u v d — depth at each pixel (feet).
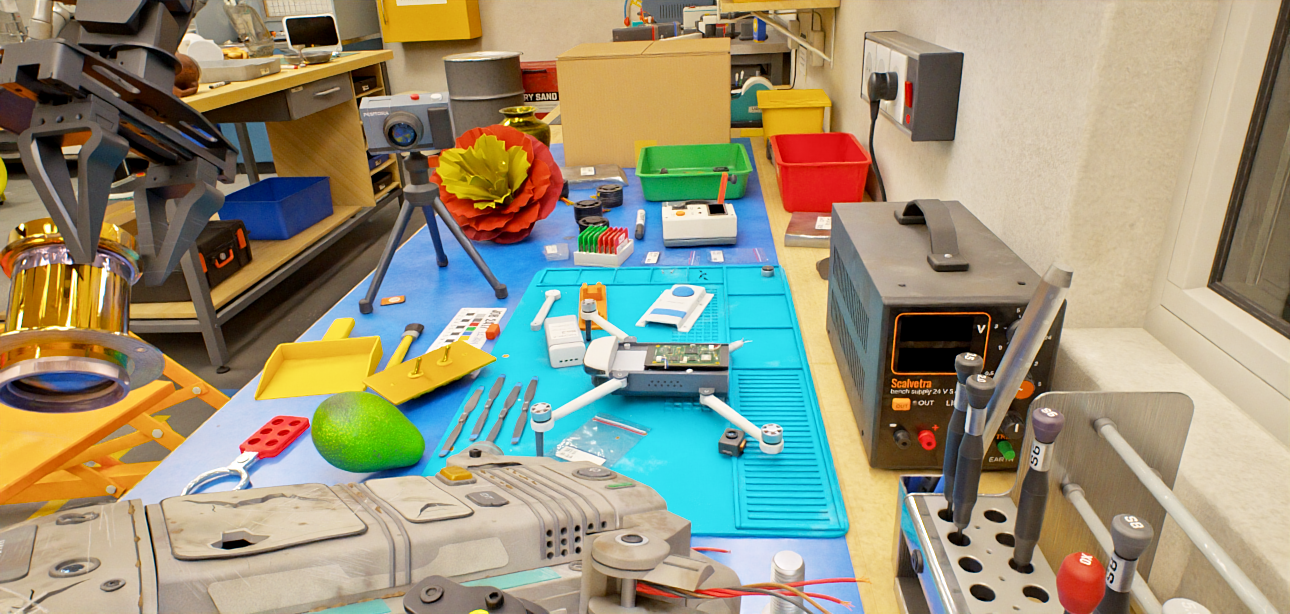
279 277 9.252
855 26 4.960
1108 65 1.867
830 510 1.902
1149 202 1.993
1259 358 1.674
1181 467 1.559
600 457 2.143
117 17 1.546
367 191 11.807
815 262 3.535
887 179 4.110
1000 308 1.832
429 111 2.994
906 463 2.024
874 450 2.018
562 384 2.552
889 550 1.787
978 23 2.689
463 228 3.977
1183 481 1.546
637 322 2.964
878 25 4.283
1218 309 1.826
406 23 16.555
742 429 2.147
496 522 1.035
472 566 0.994
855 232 2.344
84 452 5.694
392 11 16.479
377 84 12.218
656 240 3.909
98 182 1.411
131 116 1.503
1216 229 1.870
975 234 2.277
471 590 0.769
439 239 3.537
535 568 1.044
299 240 10.249
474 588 0.771
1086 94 1.924
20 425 2.231
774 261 3.553
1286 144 1.860
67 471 5.910
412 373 2.541
